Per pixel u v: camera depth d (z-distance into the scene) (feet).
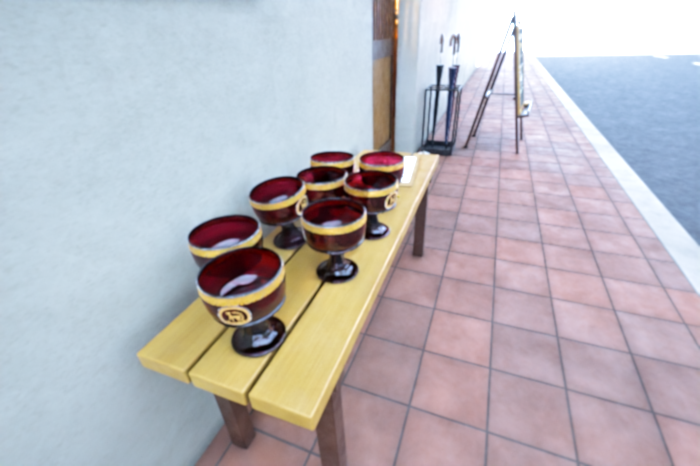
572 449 2.676
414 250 4.996
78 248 1.638
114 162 1.734
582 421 2.860
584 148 9.026
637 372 3.238
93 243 1.700
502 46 7.957
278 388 1.650
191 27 2.035
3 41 1.280
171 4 1.892
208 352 1.856
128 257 1.886
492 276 4.562
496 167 8.066
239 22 2.393
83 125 1.576
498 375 3.267
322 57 3.583
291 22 2.971
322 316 2.059
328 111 3.911
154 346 1.907
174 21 1.925
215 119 2.325
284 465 2.656
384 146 8.226
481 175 7.669
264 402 1.603
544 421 2.873
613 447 2.677
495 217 5.963
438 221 5.918
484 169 7.983
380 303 4.194
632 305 3.999
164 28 1.875
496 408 2.986
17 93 1.340
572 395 3.063
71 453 1.760
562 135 10.146
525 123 11.546
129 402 2.037
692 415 2.868
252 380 1.704
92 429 1.846
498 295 4.236
